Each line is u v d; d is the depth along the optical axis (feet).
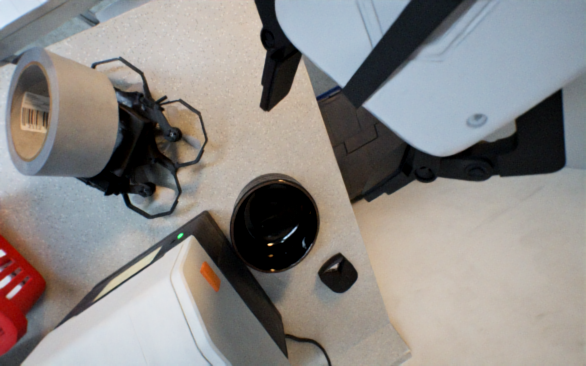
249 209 1.042
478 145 0.343
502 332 1.243
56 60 0.610
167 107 0.858
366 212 2.829
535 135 0.272
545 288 1.330
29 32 1.099
